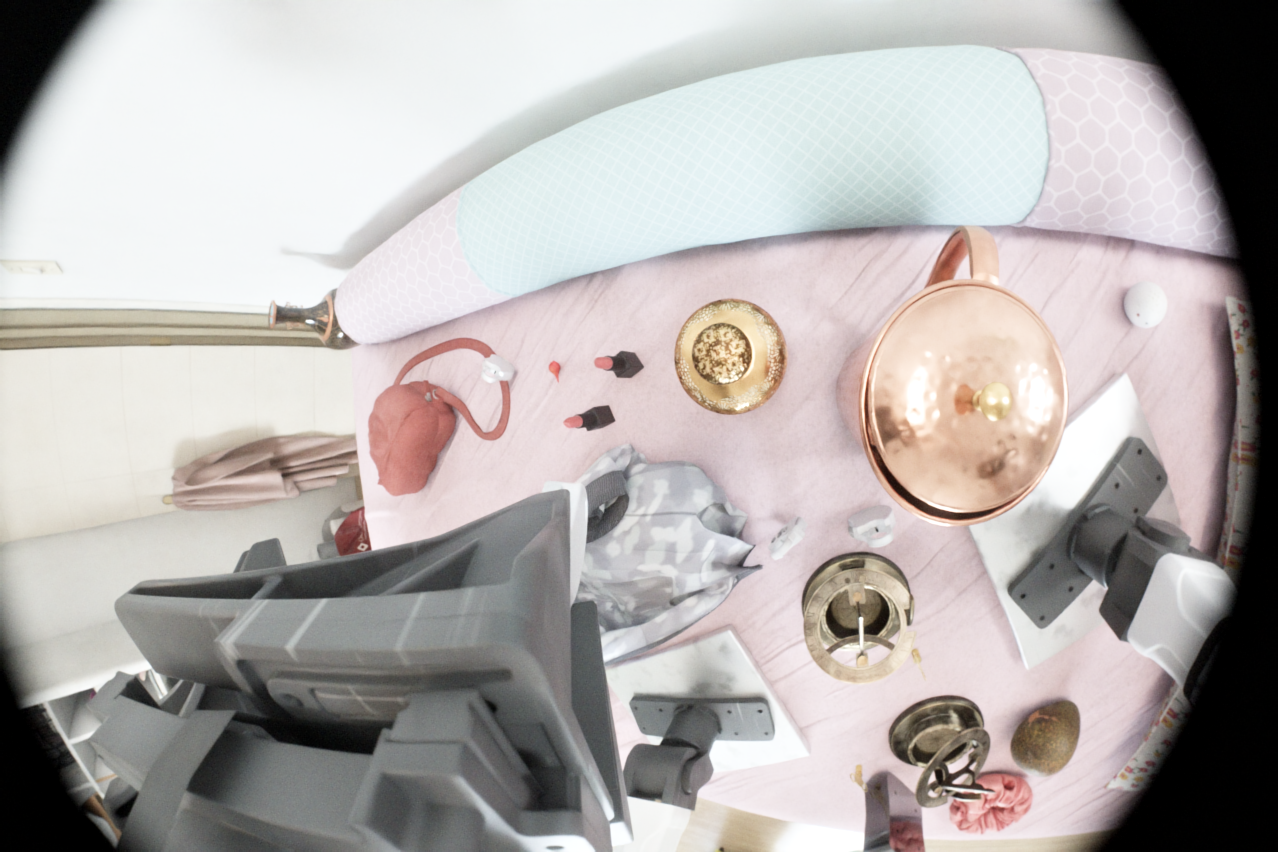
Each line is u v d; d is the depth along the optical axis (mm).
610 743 78
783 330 351
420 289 446
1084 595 182
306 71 209
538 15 214
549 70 282
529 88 305
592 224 318
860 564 312
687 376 359
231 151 265
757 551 381
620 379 450
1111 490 167
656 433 431
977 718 236
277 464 1399
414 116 316
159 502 941
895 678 300
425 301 462
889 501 308
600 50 260
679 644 428
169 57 121
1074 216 143
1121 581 111
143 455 880
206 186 301
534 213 329
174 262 444
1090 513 175
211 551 1194
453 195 390
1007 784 191
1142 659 131
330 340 611
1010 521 232
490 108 328
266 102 224
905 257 281
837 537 335
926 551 288
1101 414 178
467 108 321
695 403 405
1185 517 120
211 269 528
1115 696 144
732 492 389
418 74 257
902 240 279
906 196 207
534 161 316
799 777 354
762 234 298
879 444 158
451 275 413
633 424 446
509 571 74
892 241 284
